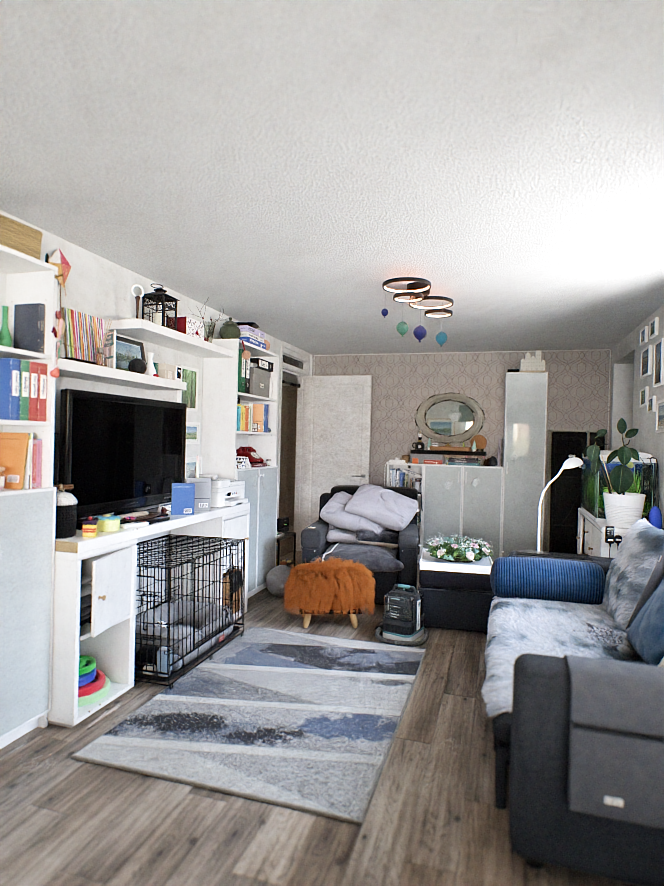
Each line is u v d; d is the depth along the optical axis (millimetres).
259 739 2387
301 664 3191
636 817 1525
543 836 1645
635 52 1401
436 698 2839
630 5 1252
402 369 6293
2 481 2279
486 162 1969
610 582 2925
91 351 3022
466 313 4275
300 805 1965
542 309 4087
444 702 2797
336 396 6299
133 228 2687
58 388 2862
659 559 2654
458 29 1338
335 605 3763
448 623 3844
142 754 2253
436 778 2164
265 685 2909
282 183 2172
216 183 2186
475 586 3805
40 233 2382
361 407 6221
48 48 1441
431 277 3363
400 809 1976
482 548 3980
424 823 1907
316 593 3775
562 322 4503
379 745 2364
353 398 6242
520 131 1768
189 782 2083
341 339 5524
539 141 1823
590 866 1608
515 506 5652
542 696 1648
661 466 3784
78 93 1629
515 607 3030
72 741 2357
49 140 1896
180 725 2485
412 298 3868
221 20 1329
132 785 2072
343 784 2091
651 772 1511
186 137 1854
